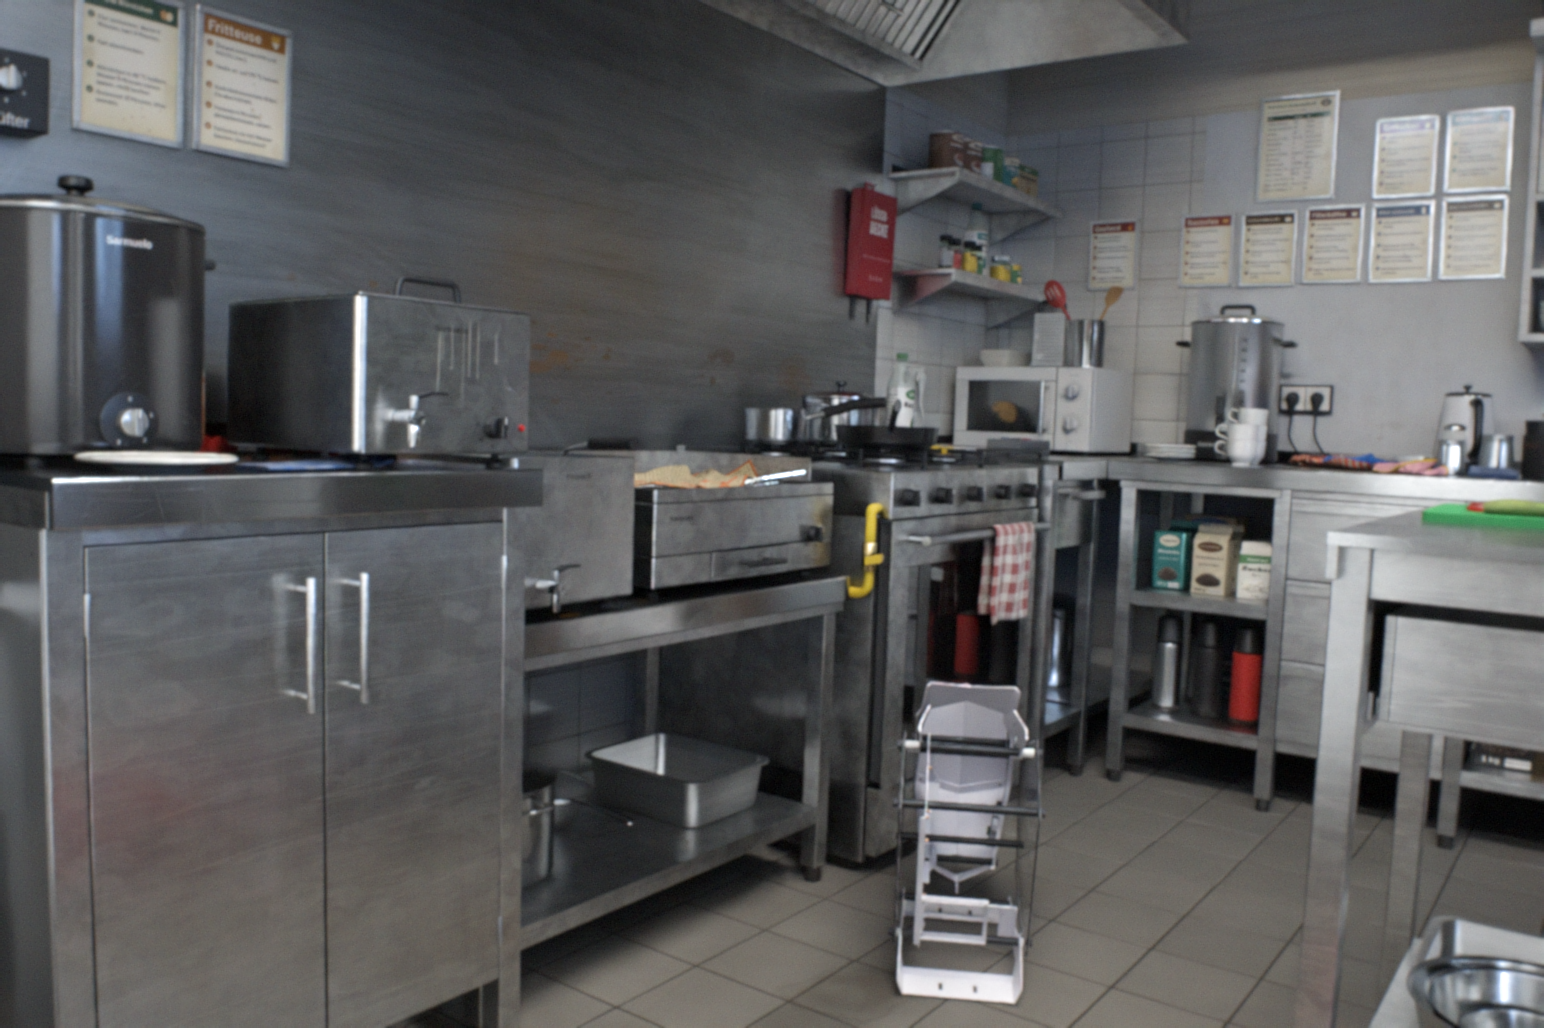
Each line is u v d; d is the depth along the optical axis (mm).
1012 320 4222
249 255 2021
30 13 1712
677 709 2911
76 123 1768
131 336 1418
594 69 2621
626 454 2629
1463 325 3385
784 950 2234
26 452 1369
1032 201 3855
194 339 1510
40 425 1367
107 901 1264
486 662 1664
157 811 1303
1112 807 3149
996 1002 2054
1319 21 3573
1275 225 3675
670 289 2874
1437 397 3435
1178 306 3873
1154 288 3917
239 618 1366
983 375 3852
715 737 2843
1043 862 2733
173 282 1462
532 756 2631
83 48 1770
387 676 1534
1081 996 2083
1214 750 3745
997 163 3706
